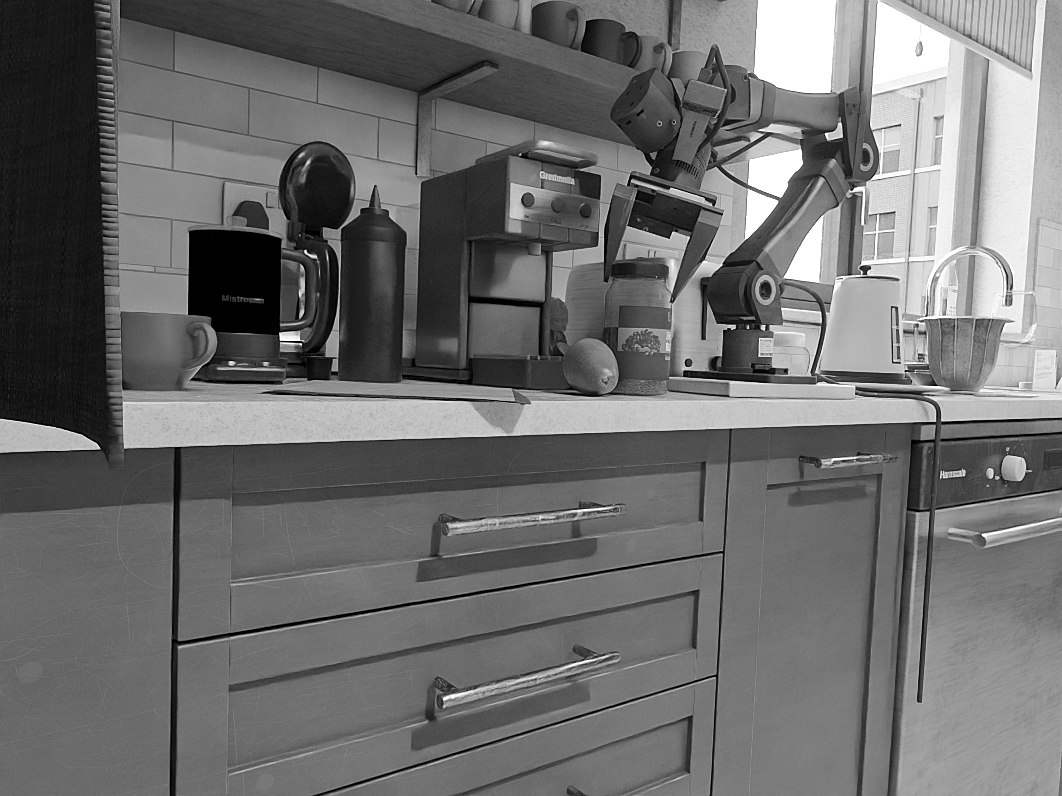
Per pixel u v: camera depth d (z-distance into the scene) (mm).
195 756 605
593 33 1331
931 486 1118
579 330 1318
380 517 691
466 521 684
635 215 969
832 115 1087
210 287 844
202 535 597
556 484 802
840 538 1103
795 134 1112
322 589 656
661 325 896
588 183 1012
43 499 535
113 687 568
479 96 1317
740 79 996
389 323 987
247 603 620
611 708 859
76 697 555
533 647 800
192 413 548
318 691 668
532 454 772
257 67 1157
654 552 880
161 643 585
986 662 1343
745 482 963
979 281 2768
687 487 915
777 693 1043
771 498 1007
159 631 584
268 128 1173
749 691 995
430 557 716
